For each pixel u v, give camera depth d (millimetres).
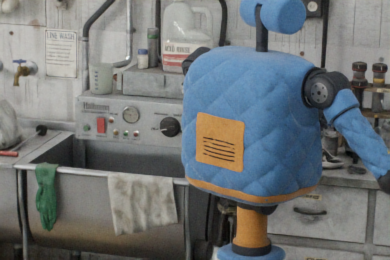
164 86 4136
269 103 3125
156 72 4151
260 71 3144
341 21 4167
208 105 3257
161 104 4060
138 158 4459
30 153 4207
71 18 4460
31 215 4129
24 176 4179
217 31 4308
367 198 3667
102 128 4141
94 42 4459
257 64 3171
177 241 4002
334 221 3718
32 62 4550
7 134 4206
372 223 3704
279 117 3140
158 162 4440
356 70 3932
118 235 4003
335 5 4158
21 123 4595
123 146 4464
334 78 3147
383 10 4113
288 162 3191
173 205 3917
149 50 4237
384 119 4101
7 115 4256
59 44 4499
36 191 4095
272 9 3221
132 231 3984
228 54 3270
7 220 4170
